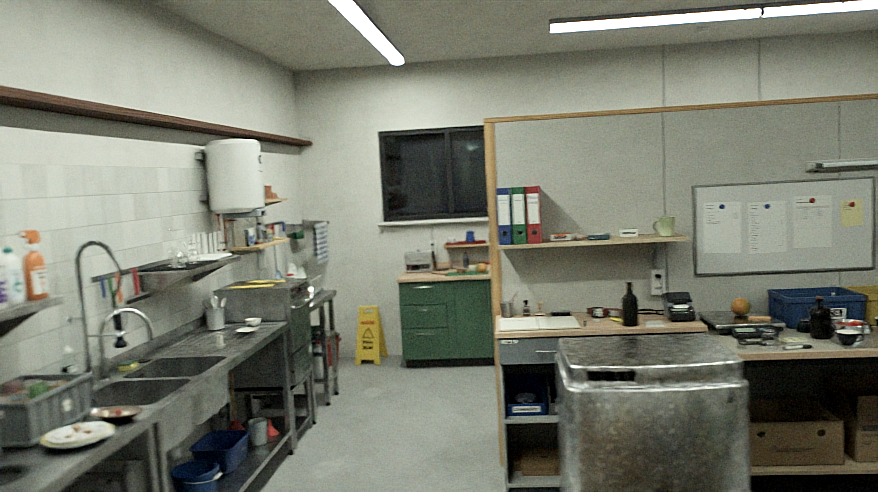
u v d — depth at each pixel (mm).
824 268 4099
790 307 3823
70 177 3421
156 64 4345
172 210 4448
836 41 6702
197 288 4751
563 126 4172
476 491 4072
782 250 4113
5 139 2999
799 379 4186
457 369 6693
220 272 5141
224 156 4762
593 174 4183
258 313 4797
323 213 7312
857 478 3971
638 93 6912
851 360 3405
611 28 5909
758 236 4118
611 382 2974
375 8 4789
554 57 6952
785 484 3946
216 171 4787
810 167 4005
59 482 2299
